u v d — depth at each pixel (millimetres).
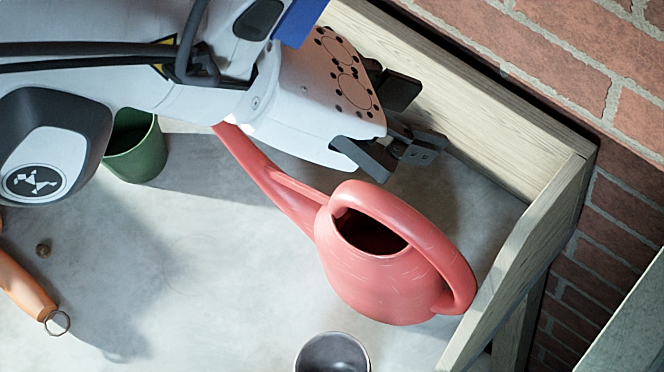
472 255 987
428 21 882
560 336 1379
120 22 506
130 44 481
